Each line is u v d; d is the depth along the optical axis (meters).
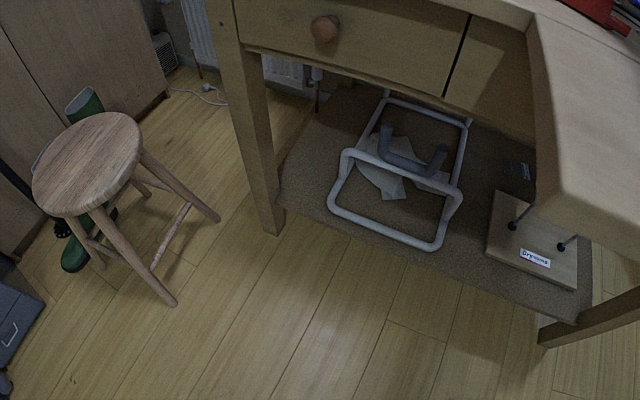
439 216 0.794
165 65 1.419
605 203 0.096
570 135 0.117
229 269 0.898
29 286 0.775
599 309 0.546
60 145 0.589
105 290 0.834
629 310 0.447
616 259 0.890
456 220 0.786
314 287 0.872
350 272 0.899
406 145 0.918
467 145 0.947
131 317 0.794
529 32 0.208
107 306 0.807
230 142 1.196
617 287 0.825
